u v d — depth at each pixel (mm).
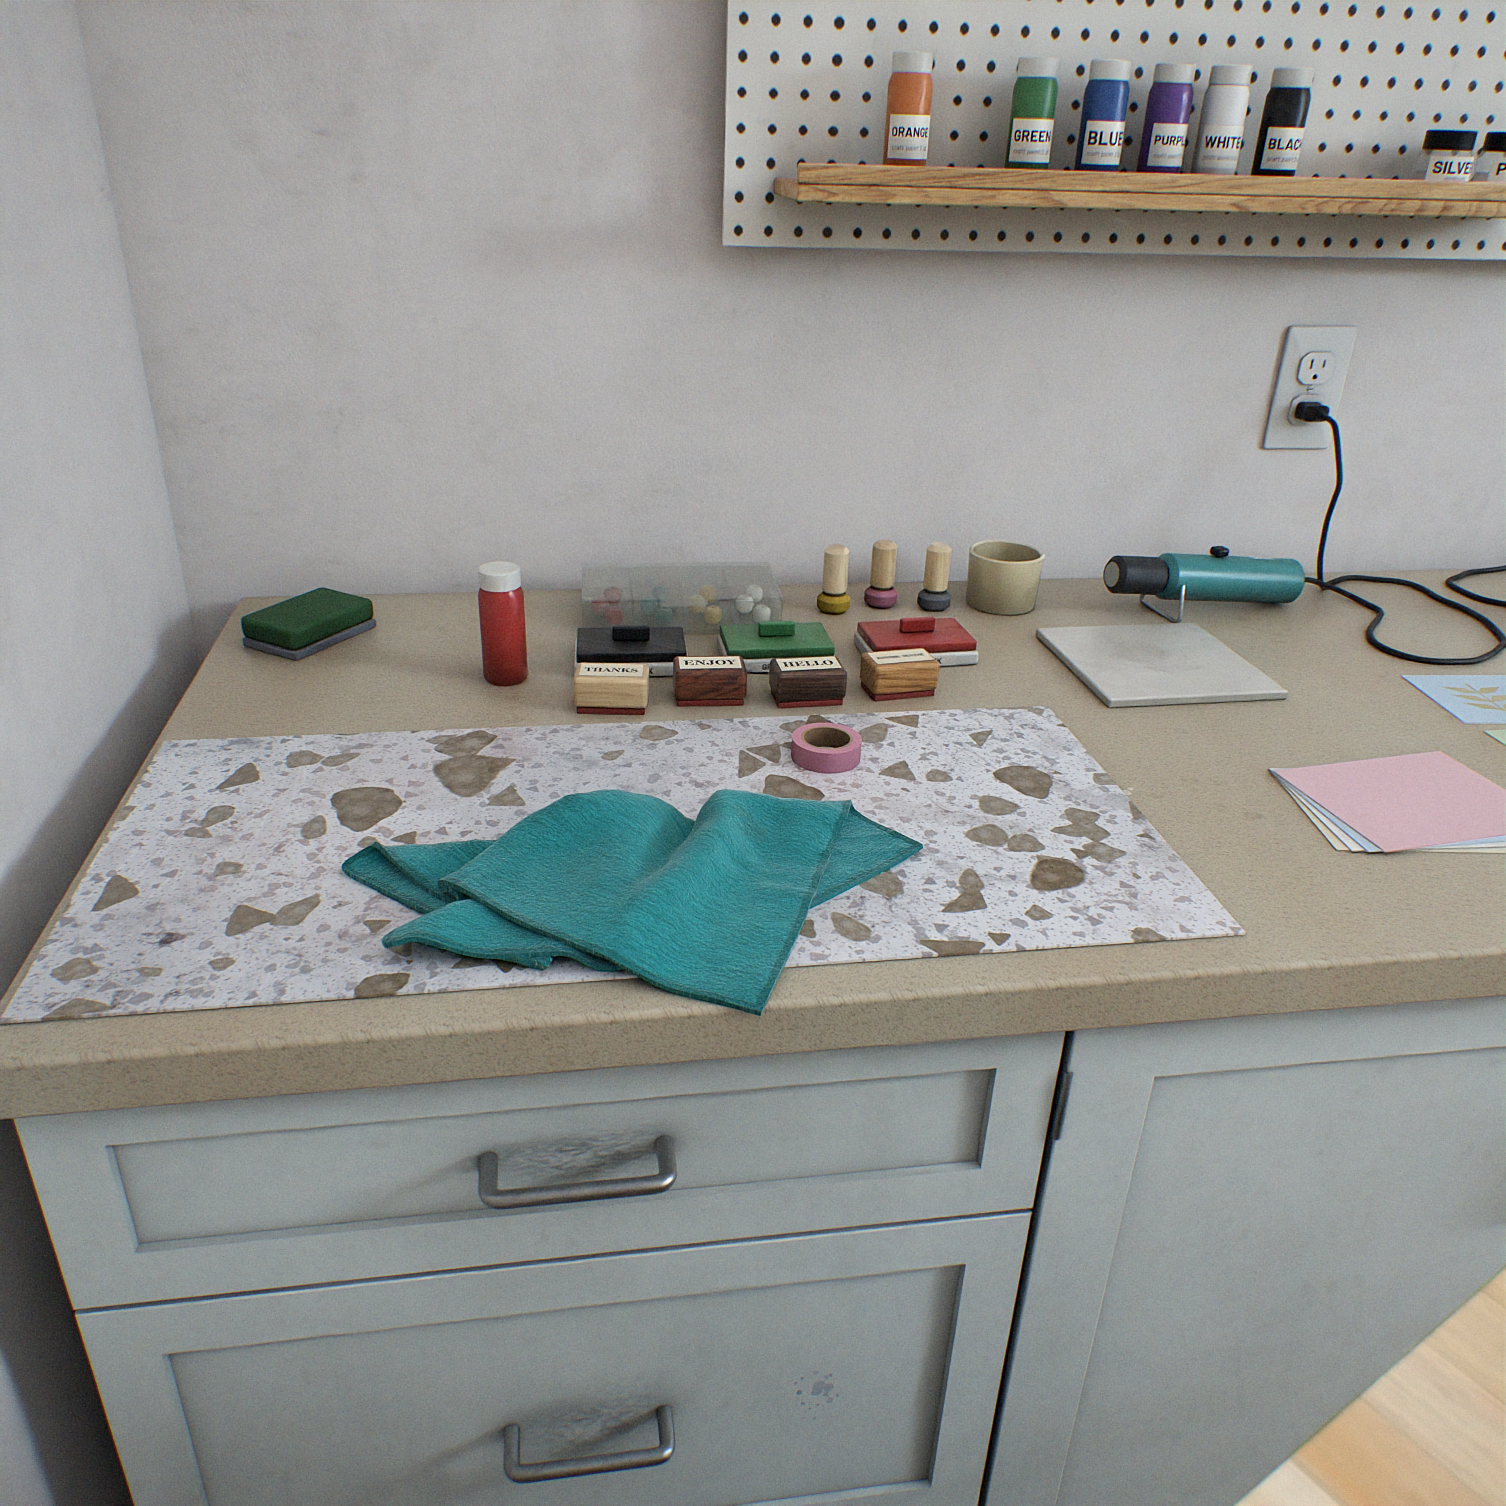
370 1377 738
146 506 1011
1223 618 1131
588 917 642
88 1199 637
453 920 639
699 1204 707
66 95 879
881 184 915
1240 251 1082
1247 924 692
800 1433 827
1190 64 954
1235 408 1186
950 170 918
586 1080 653
